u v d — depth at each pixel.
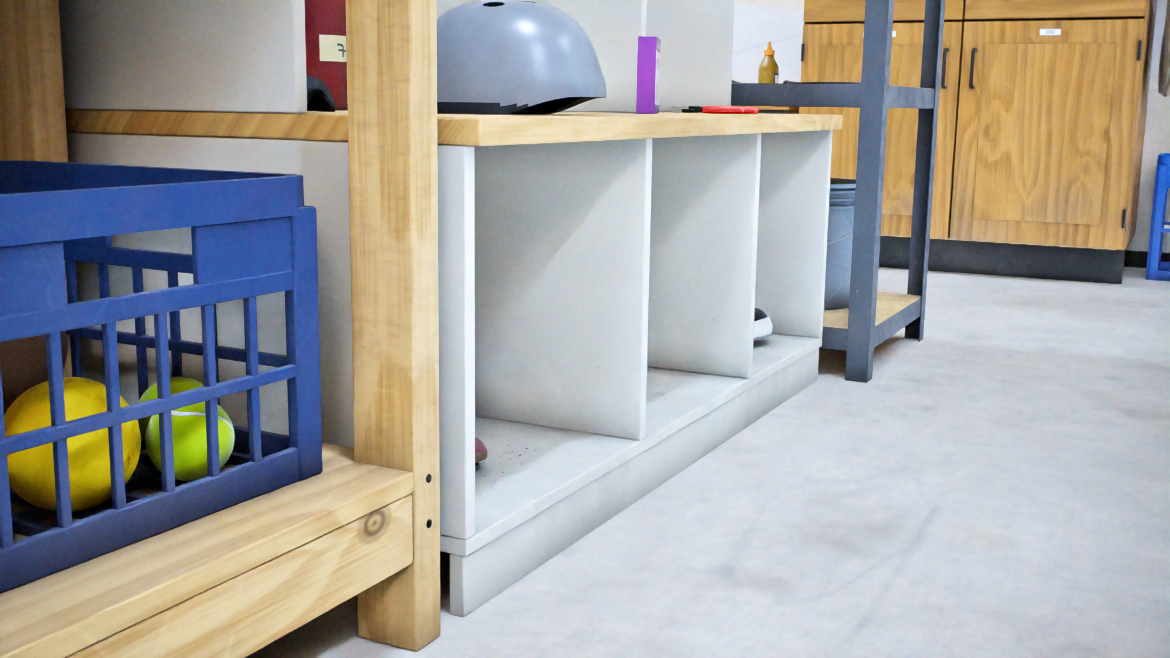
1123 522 1.400
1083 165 3.230
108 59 1.207
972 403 1.956
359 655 1.038
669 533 1.343
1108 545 1.326
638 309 1.404
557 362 1.464
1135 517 1.418
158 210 0.830
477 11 1.265
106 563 0.808
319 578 0.916
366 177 0.991
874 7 1.989
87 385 0.863
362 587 0.966
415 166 0.973
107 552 0.824
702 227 1.757
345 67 1.473
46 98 1.166
